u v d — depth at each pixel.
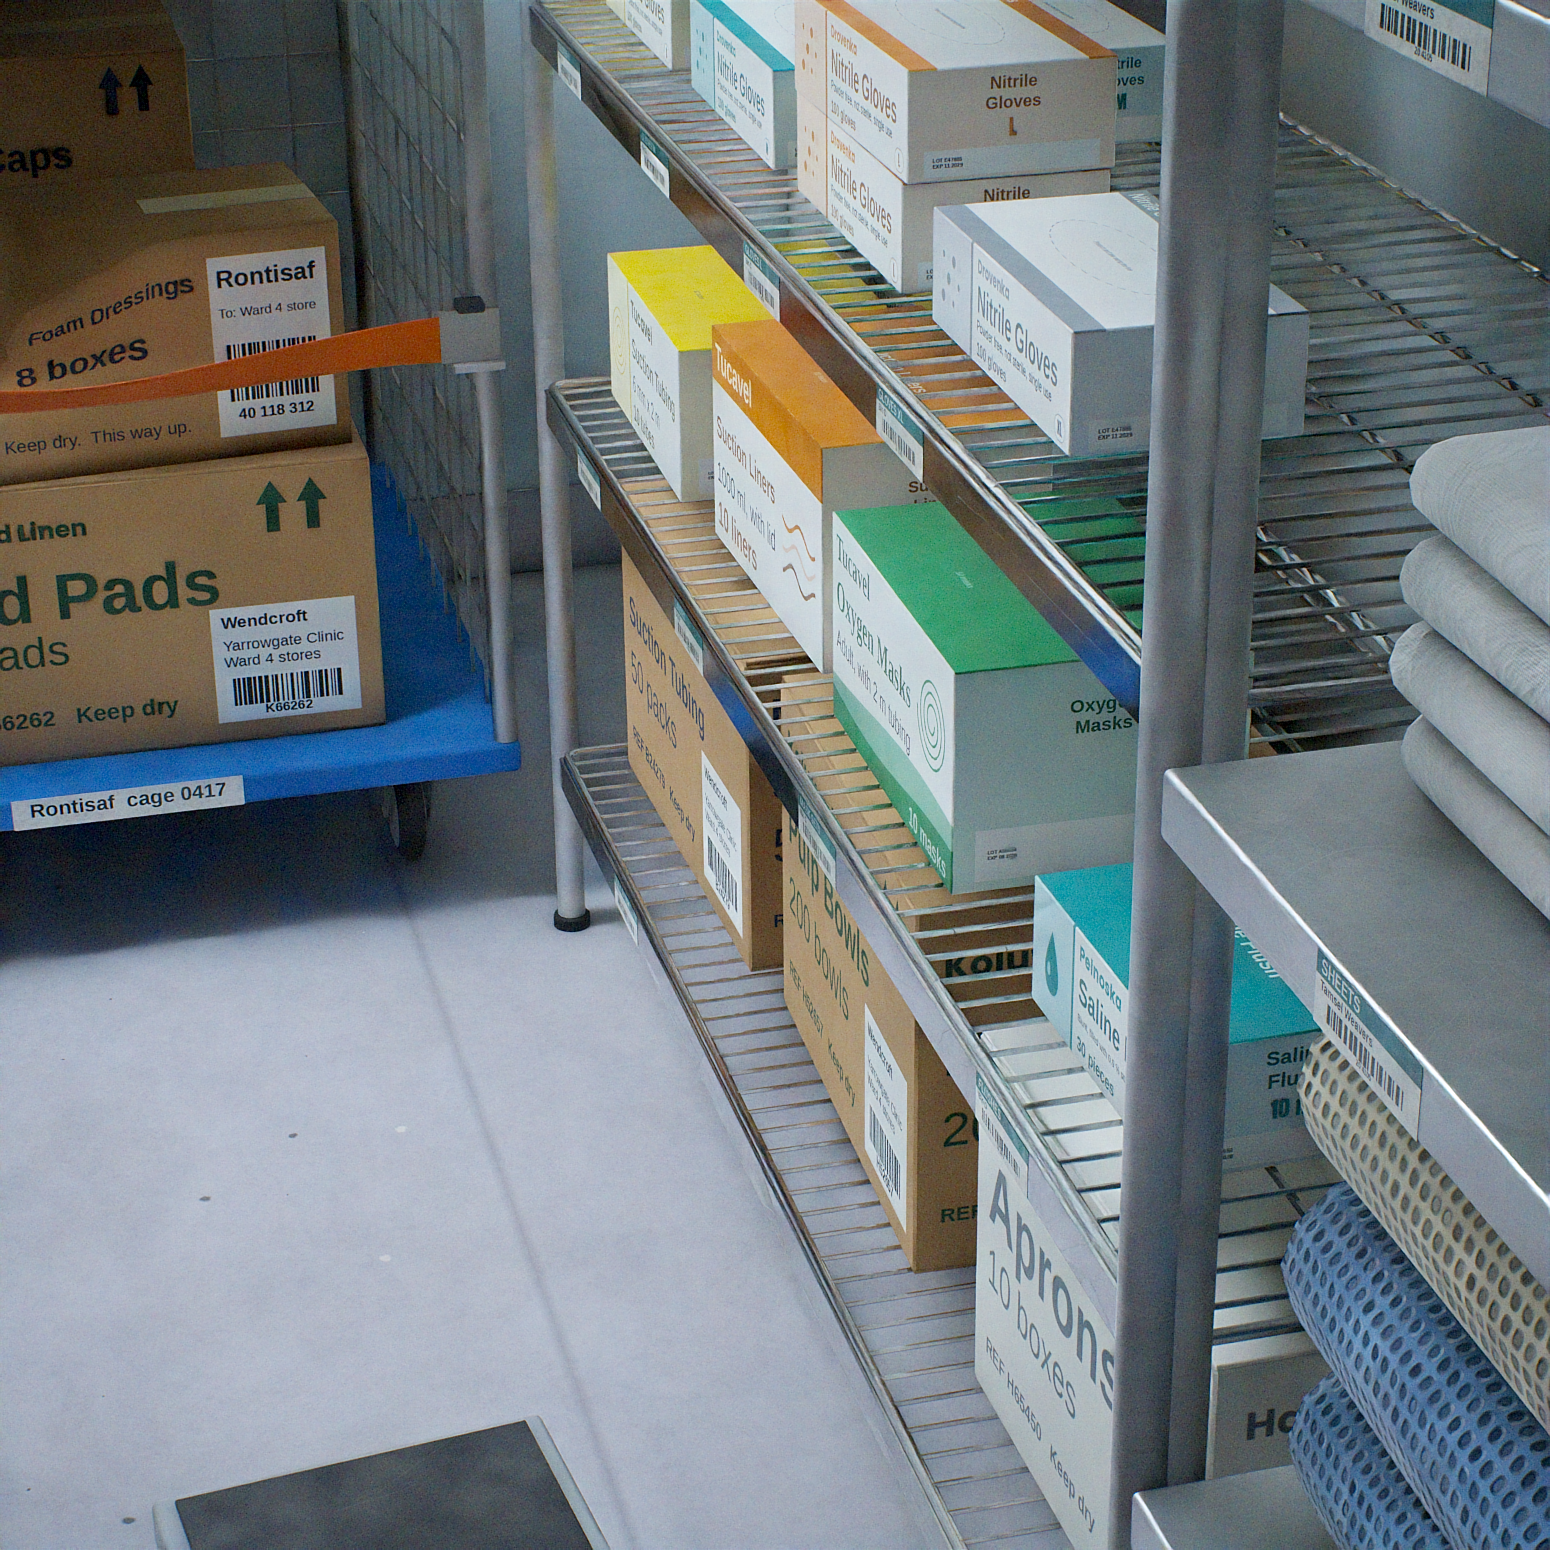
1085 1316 1.847
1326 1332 1.299
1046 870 1.938
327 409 2.929
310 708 3.003
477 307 2.789
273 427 2.918
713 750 2.585
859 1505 2.253
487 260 2.806
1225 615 1.349
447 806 3.256
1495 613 1.151
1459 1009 1.105
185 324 2.855
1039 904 1.785
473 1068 2.793
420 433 3.723
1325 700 2.397
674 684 2.690
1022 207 1.839
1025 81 1.878
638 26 2.521
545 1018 2.869
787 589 2.285
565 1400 2.365
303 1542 1.518
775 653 2.263
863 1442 2.317
